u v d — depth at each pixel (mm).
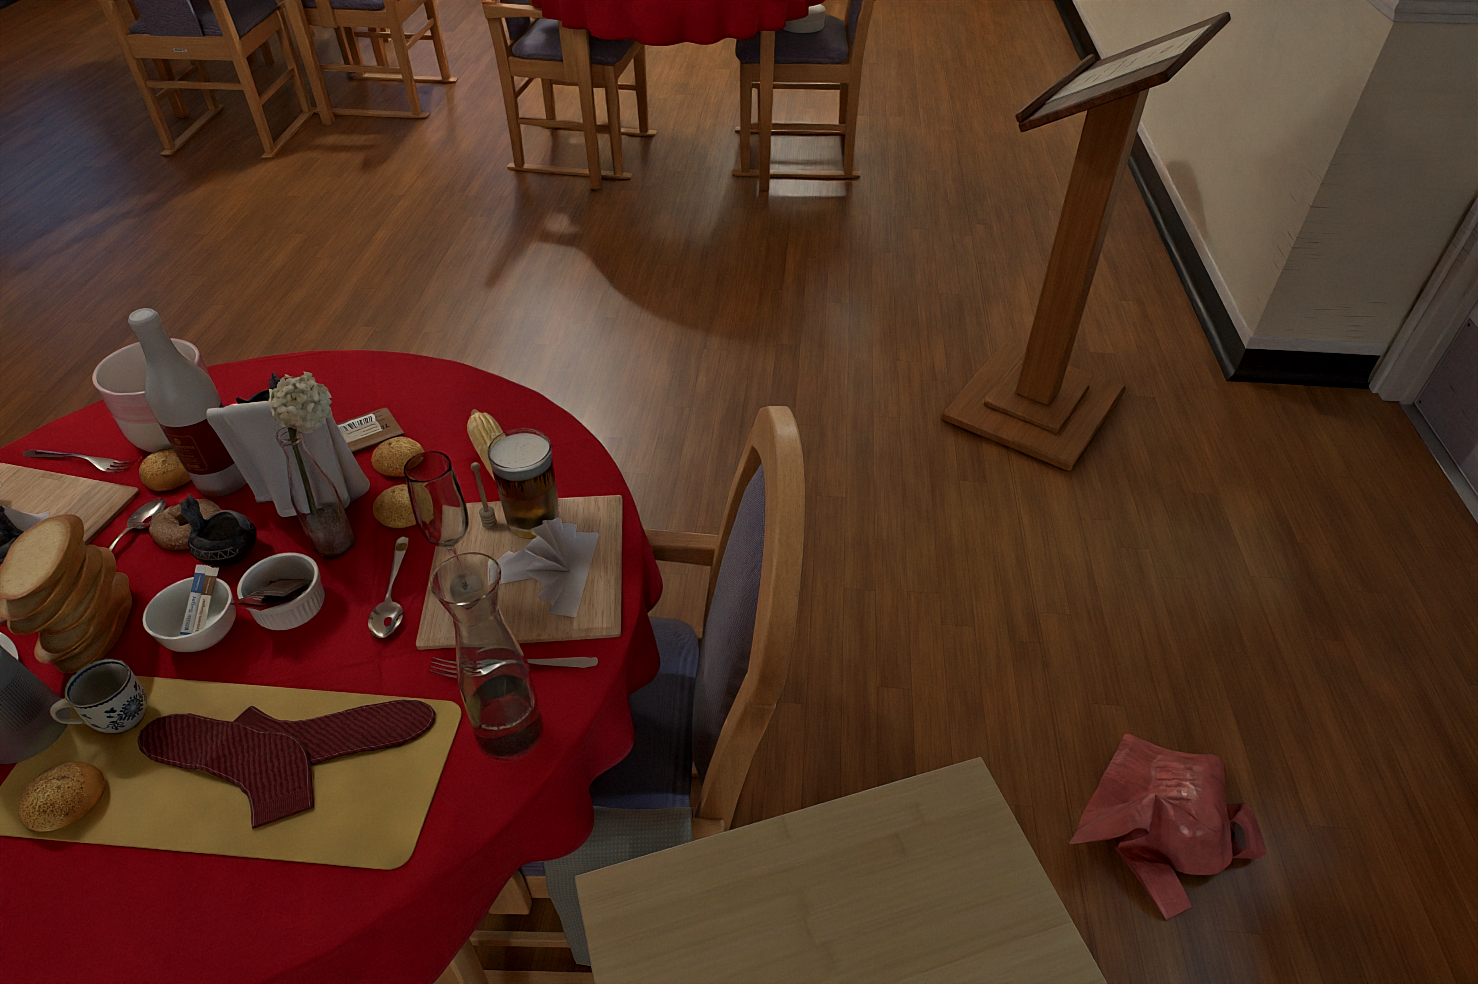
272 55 4718
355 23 3942
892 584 2255
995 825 755
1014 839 747
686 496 2468
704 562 1509
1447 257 2511
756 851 739
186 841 994
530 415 1508
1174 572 2289
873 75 4589
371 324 3028
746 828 752
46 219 3502
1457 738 1965
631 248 3386
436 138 4039
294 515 1343
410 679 1144
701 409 2728
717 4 3094
